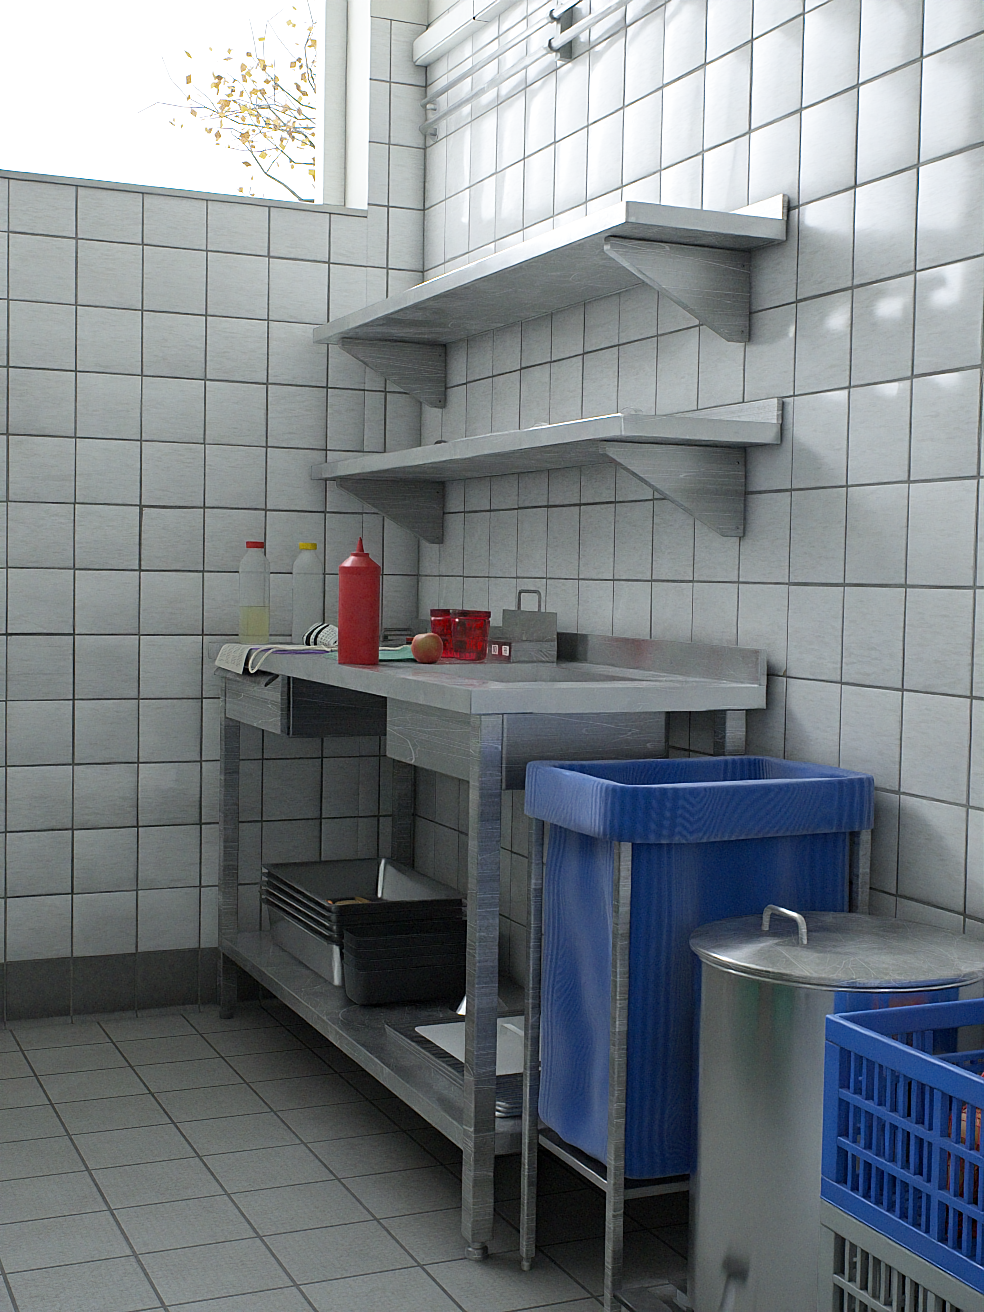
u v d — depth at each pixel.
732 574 2.904
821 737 2.664
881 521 2.521
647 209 2.633
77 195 3.879
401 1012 3.348
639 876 2.337
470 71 3.830
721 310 2.821
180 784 4.046
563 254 2.900
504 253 3.039
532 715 2.725
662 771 2.642
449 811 4.081
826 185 2.647
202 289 4.006
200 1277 2.554
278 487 4.106
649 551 3.171
